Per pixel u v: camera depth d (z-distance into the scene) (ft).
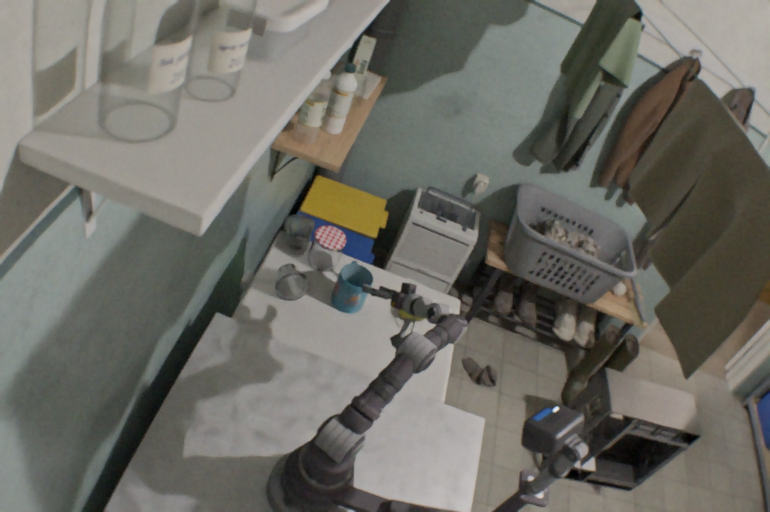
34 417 2.106
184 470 3.396
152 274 3.177
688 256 2.434
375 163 8.879
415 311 3.702
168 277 3.520
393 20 6.972
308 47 2.367
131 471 3.259
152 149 1.560
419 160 8.669
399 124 8.357
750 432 9.427
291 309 4.703
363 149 8.767
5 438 1.861
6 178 1.424
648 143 7.267
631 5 4.308
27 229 1.652
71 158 1.431
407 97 8.048
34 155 1.424
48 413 2.251
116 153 1.502
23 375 1.914
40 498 2.354
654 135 7.149
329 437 2.910
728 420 9.492
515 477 7.382
